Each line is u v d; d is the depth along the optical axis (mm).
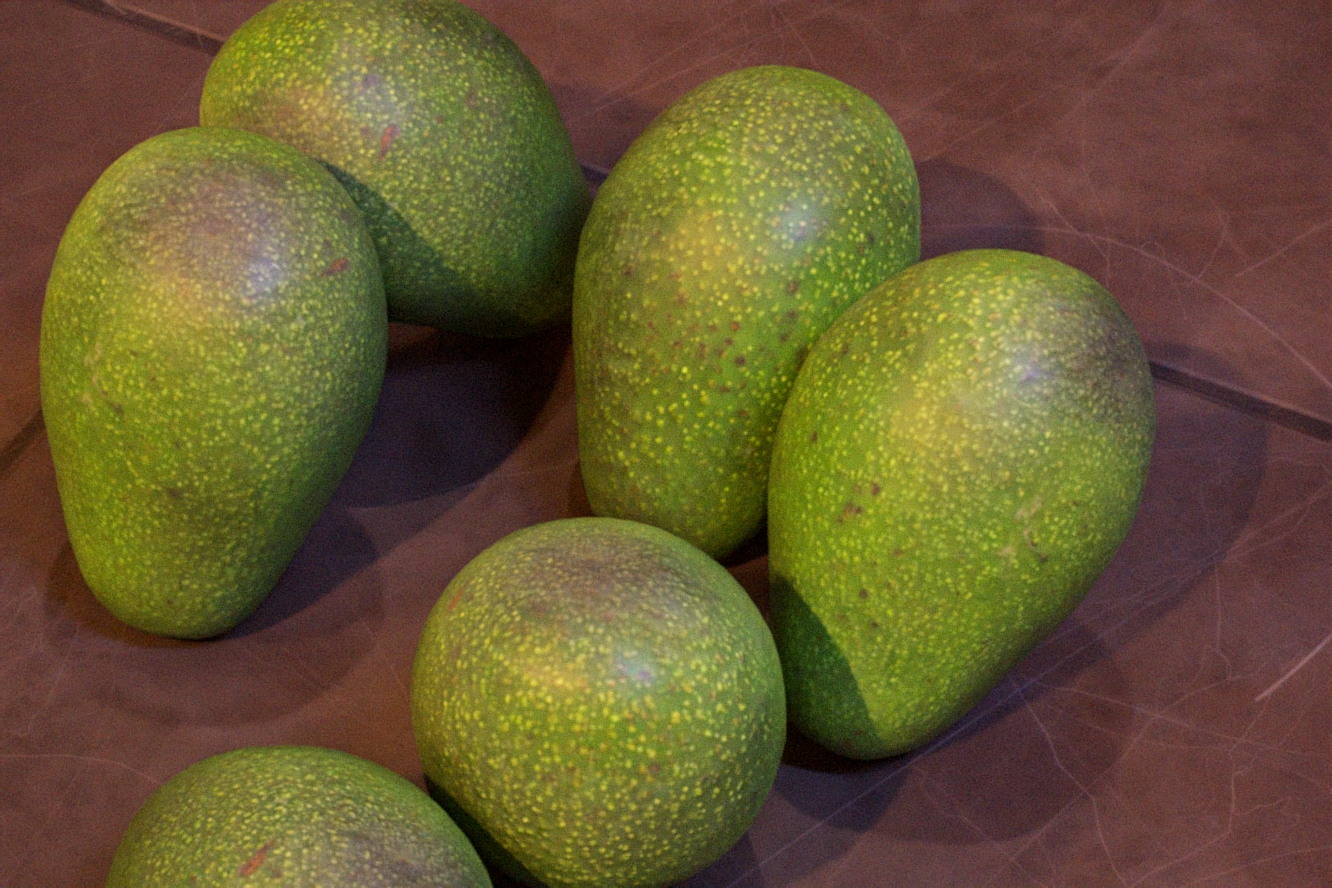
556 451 740
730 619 603
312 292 652
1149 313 776
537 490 732
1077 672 701
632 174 691
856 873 664
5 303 767
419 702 610
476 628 596
